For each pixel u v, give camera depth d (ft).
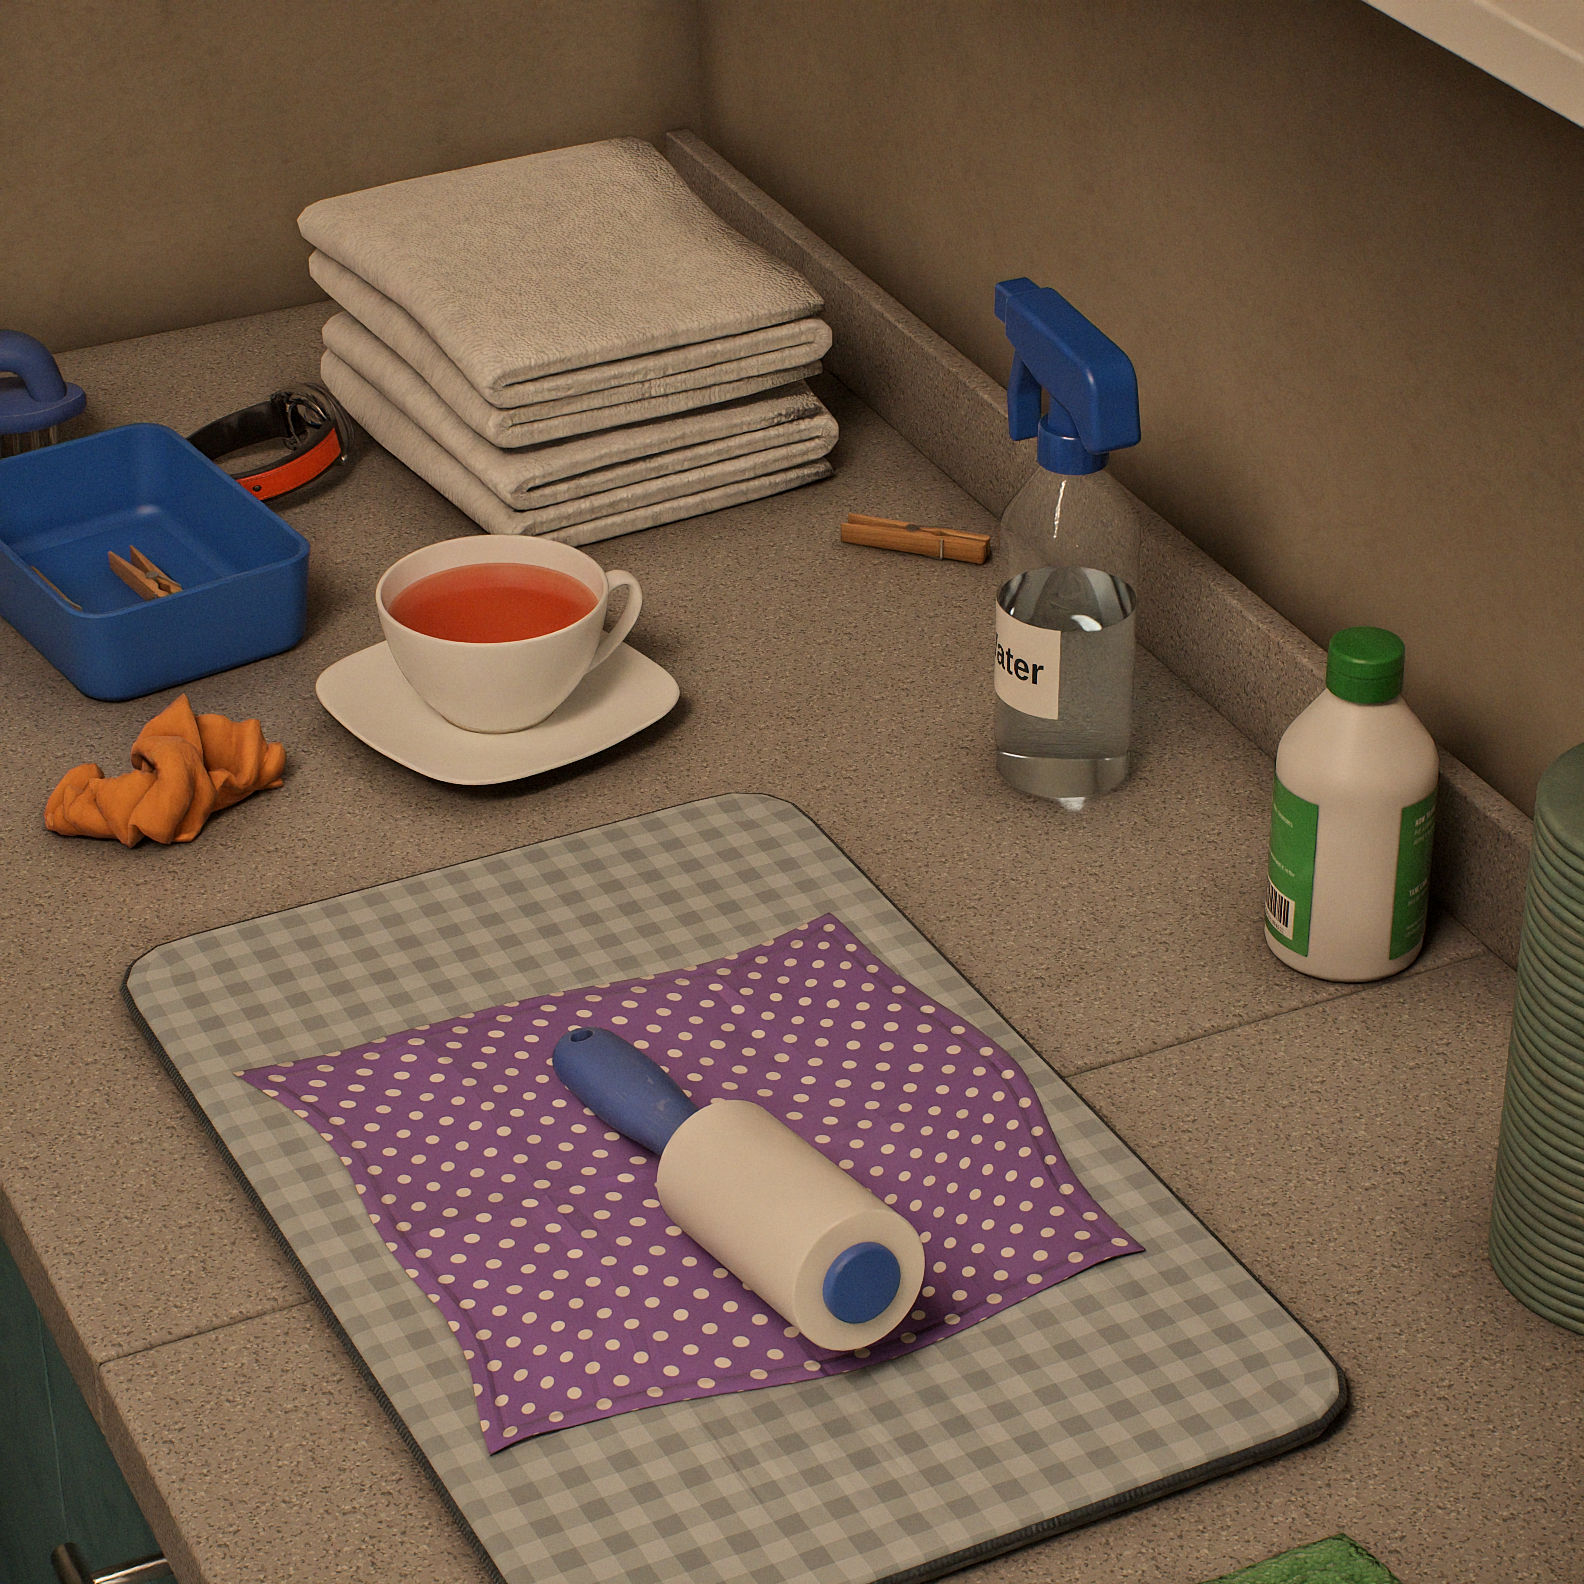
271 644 5.950
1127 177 5.881
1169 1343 4.532
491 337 6.114
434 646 5.583
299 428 6.482
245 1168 4.828
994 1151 4.834
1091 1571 4.269
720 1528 4.271
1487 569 5.241
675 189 6.619
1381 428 5.399
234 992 5.146
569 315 6.179
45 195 6.804
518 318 6.166
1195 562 5.804
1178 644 5.881
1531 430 5.071
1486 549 5.232
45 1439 5.441
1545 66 3.620
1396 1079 5.036
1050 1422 4.416
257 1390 4.530
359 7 6.896
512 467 6.176
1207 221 5.696
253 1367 4.565
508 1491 4.323
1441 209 5.141
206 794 5.537
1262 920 5.350
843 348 6.730
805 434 6.394
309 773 5.688
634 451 6.248
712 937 5.250
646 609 6.098
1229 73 5.545
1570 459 5.007
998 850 5.503
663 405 6.251
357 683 5.826
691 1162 4.567
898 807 5.601
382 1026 5.078
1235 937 5.315
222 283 7.031
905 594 6.135
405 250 6.390
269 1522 4.342
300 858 5.495
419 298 6.269
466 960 5.206
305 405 6.431
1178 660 5.892
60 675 5.933
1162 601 5.895
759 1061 5.003
